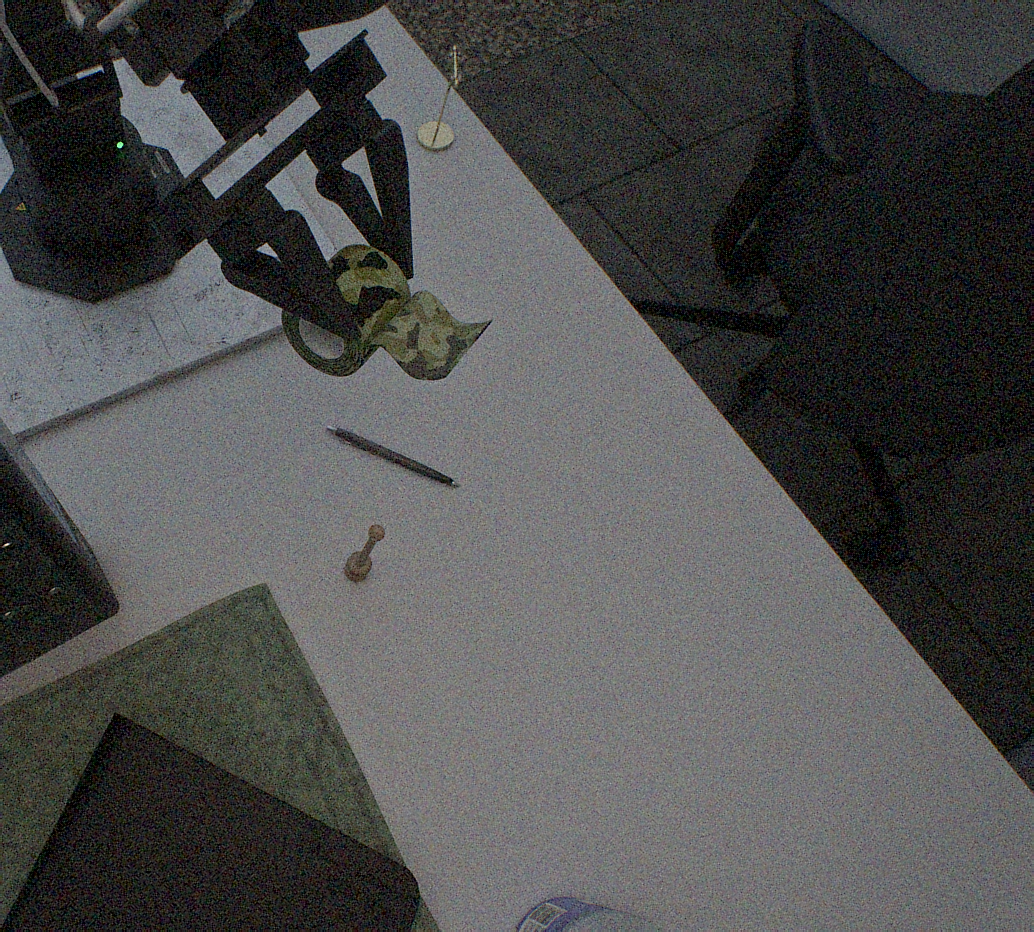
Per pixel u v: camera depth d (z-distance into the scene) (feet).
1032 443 4.780
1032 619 4.339
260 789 1.693
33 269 2.337
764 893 1.701
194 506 2.093
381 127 1.186
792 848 1.736
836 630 1.933
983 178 2.557
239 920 1.589
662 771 1.805
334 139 1.222
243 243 1.116
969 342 2.940
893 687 1.875
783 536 2.035
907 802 1.771
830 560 2.006
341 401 2.219
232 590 1.997
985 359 2.966
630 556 2.018
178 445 2.169
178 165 2.538
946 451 3.415
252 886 1.613
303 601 1.982
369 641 1.938
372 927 1.580
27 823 1.767
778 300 5.240
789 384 3.499
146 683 1.891
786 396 3.543
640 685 1.885
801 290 3.396
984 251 2.692
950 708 1.853
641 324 2.311
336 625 1.956
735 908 1.690
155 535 2.061
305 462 2.142
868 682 1.880
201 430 2.187
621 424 2.176
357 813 1.766
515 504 2.082
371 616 1.964
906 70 6.093
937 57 5.872
